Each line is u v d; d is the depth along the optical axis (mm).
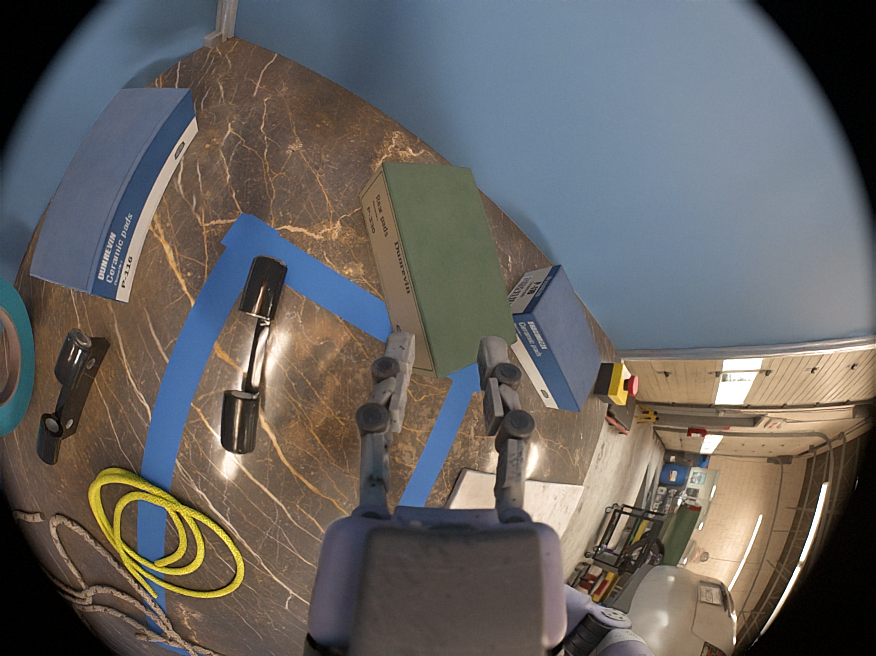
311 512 191
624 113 143
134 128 74
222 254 172
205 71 135
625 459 2600
